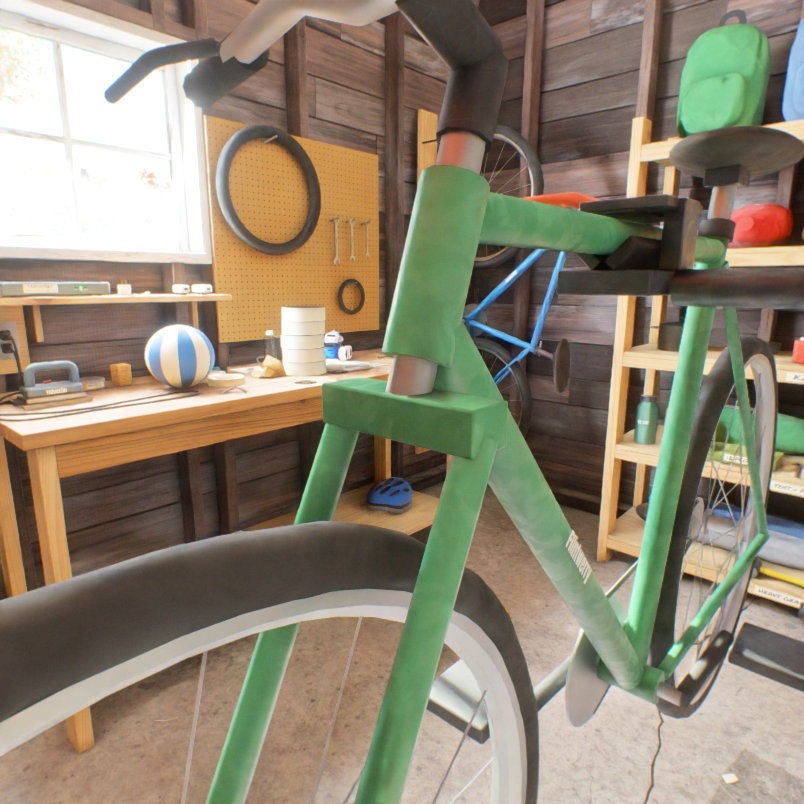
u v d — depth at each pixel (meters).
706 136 0.649
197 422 1.626
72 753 1.515
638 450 2.366
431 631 0.272
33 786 1.415
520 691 0.453
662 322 2.645
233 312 2.304
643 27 2.552
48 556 1.404
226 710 1.668
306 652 1.930
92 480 2.104
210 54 0.371
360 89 2.766
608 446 2.448
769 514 2.603
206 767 1.472
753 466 0.892
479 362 0.340
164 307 2.207
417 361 0.312
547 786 1.418
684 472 0.777
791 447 2.225
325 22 2.562
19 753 1.514
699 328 0.714
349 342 2.954
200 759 1.496
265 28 0.365
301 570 0.259
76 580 0.205
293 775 1.448
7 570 1.771
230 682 1.784
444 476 3.591
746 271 0.461
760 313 2.420
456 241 0.307
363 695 1.729
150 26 1.933
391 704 0.270
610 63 2.761
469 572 0.383
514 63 3.094
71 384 1.600
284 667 0.340
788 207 2.297
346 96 2.708
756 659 0.745
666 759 1.498
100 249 1.897
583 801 1.377
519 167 3.174
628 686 0.708
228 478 2.420
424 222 0.310
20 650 0.179
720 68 2.088
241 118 2.330
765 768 1.471
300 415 1.901
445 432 0.288
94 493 2.115
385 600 0.312
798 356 1.999
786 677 0.722
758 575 2.167
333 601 0.281
